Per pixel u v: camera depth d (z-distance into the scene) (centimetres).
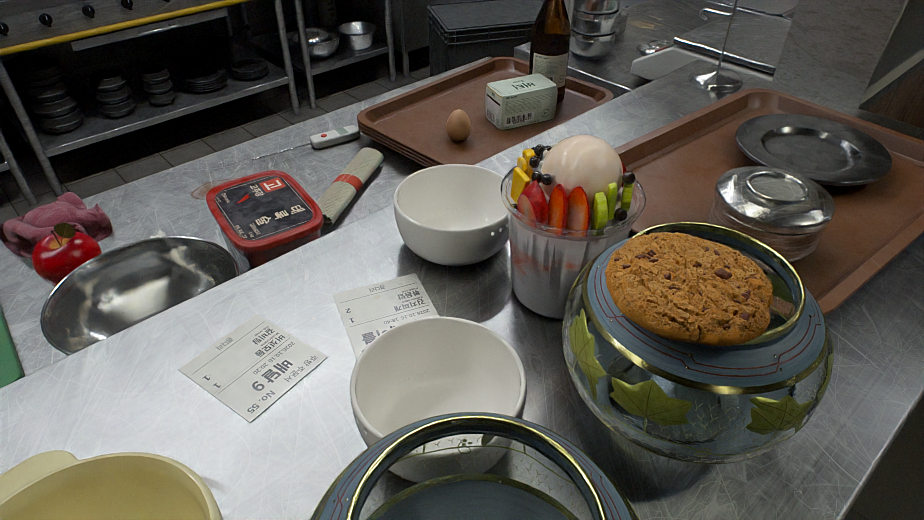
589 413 46.2
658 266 36.9
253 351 51.1
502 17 297.6
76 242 76.6
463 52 292.0
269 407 46.7
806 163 72.6
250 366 49.8
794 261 57.8
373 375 45.3
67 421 45.8
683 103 88.2
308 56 299.6
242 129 298.8
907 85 102.6
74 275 70.4
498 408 45.5
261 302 55.9
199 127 300.5
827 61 87.4
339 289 57.2
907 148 75.0
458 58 293.1
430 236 55.5
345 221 91.6
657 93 90.9
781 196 57.1
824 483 41.7
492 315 54.5
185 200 96.1
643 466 42.8
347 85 339.3
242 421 45.8
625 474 42.3
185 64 296.7
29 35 220.9
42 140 248.4
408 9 322.9
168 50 303.0
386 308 55.1
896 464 115.1
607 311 38.3
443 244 55.7
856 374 49.1
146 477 36.3
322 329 53.2
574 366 40.4
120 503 37.1
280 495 41.1
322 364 50.1
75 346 67.5
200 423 45.6
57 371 49.6
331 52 313.1
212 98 279.2
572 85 121.9
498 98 106.6
